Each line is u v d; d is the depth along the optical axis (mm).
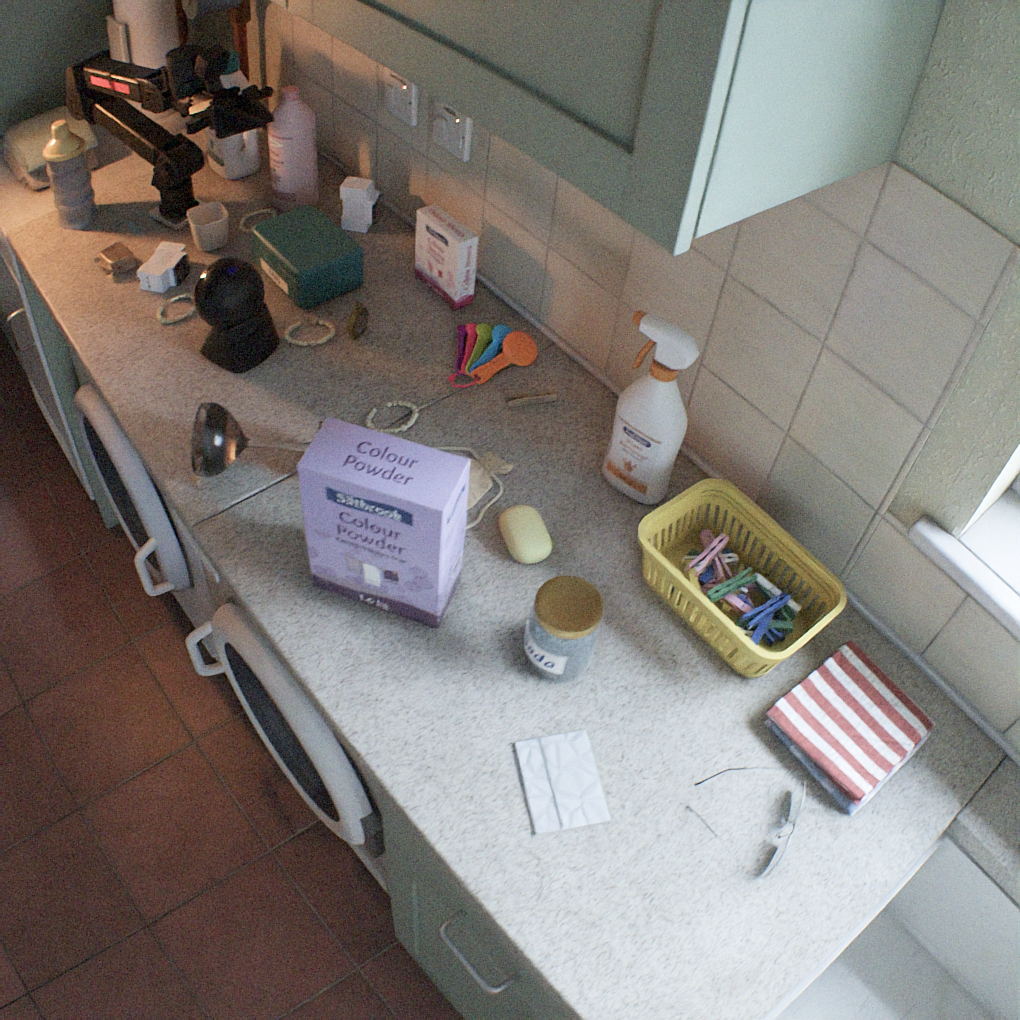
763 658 1023
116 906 1670
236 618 1395
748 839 969
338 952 1672
